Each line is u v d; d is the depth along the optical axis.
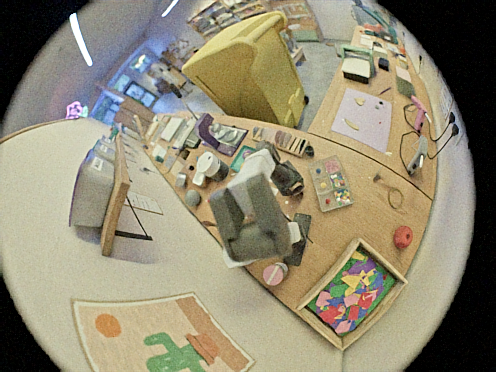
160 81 4.512
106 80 3.678
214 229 0.767
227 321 0.300
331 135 0.535
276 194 0.627
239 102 1.120
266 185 0.186
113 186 0.275
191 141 1.100
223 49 0.569
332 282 0.365
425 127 0.202
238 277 0.541
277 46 0.804
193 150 1.123
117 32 1.361
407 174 0.296
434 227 0.152
